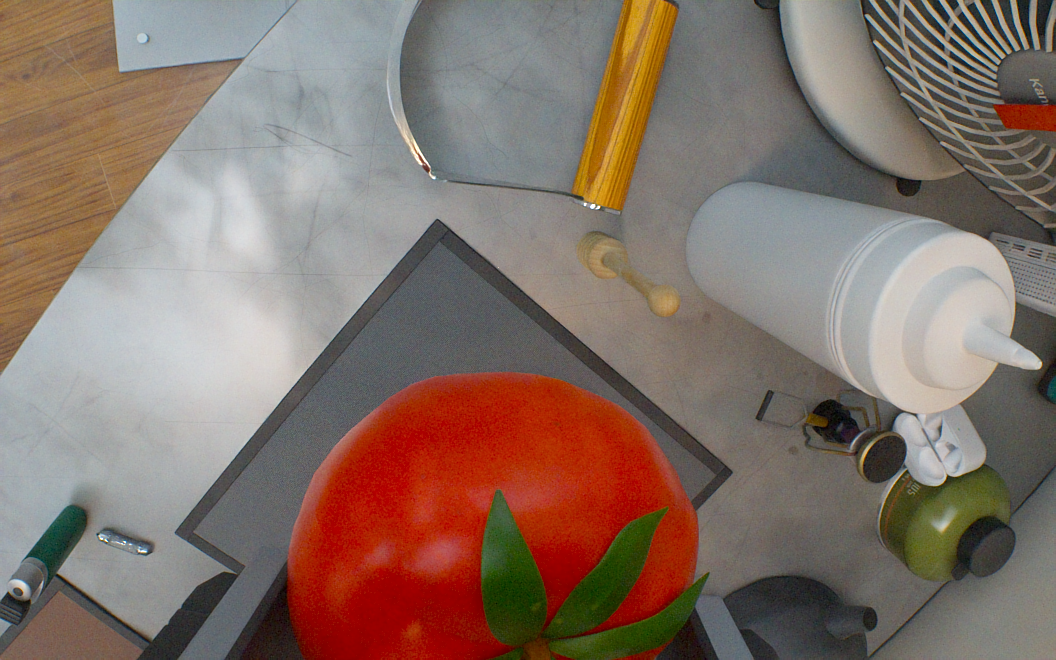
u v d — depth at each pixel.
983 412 0.430
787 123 0.353
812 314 0.245
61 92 1.024
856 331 0.220
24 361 0.324
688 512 0.091
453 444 0.080
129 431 0.343
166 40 1.022
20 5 0.973
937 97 0.301
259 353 0.343
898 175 0.352
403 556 0.073
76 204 1.077
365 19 0.309
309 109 0.316
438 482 0.076
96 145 1.058
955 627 0.441
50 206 1.070
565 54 0.327
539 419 0.085
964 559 0.382
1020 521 0.455
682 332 0.376
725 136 0.350
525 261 0.352
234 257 0.329
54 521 0.331
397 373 0.355
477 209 0.341
